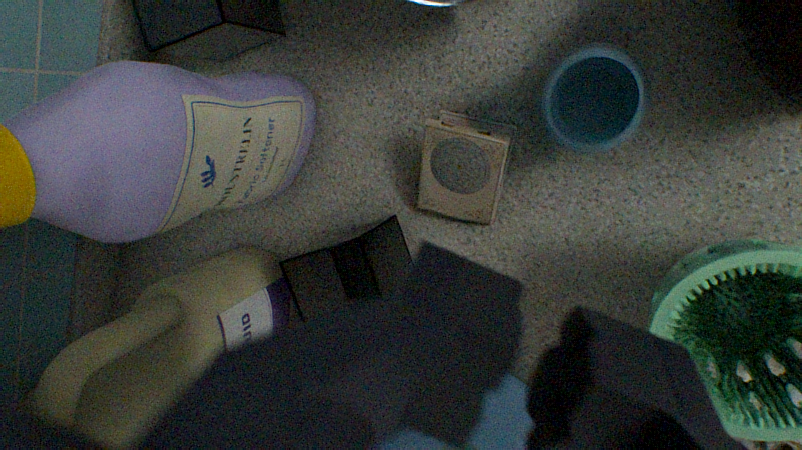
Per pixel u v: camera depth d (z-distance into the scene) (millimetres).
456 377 54
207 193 324
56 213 237
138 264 538
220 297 379
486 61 351
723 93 306
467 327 50
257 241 470
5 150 206
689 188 327
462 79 361
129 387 343
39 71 377
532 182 363
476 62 354
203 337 361
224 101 304
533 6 331
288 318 462
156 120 255
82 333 544
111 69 251
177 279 381
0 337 460
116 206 263
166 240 513
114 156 246
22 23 351
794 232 312
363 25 377
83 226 259
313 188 432
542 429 58
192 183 299
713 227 328
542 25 332
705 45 303
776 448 1041
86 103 237
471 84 360
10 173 206
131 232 285
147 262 532
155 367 364
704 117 313
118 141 244
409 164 394
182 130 271
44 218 240
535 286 383
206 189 319
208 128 289
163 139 261
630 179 338
